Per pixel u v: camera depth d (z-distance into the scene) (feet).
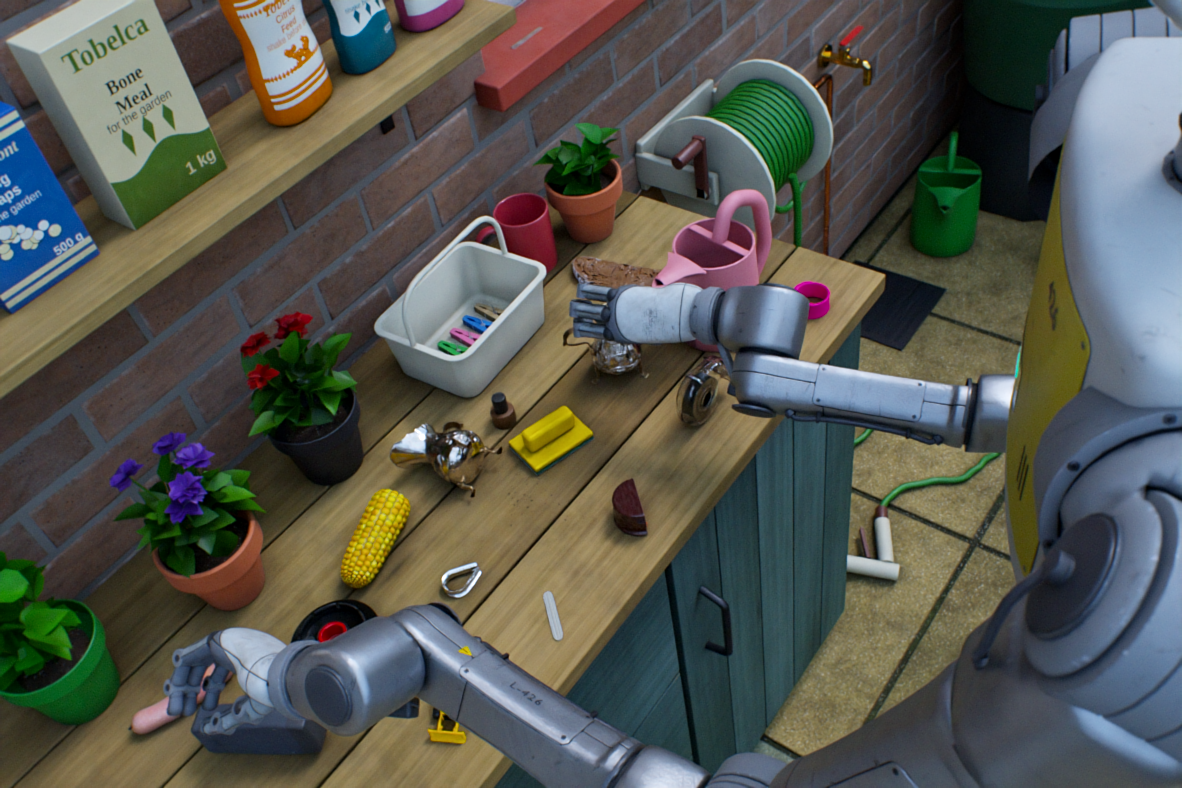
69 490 4.031
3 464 3.783
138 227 3.465
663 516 4.131
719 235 4.475
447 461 4.231
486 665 2.910
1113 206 1.861
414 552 4.174
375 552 4.046
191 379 4.310
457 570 4.042
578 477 4.325
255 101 3.956
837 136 8.574
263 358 4.144
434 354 4.507
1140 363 1.644
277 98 3.696
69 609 3.648
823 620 6.548
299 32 3.673
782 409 3.808
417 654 2.886
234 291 4.315
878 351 8.726
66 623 3.600
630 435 4.468
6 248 3.152
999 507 7.529
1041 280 2.194
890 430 3.712
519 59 5.067
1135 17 2.497
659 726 4.870
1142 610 1.461
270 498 4.473
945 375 8.447
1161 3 1.416
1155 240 1.788
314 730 3.544
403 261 5.056
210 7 3.790
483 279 5.101
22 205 3.144
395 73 3.959
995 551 7.300
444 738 3.604
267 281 4.430
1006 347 8.566
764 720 6.283
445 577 4.026
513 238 5.068
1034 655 1.613
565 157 5.095
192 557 3.830
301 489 4.484
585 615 3.871
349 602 3.971
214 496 3.806
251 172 3.617
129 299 3.300
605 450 4.405
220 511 3.801
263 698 2.967
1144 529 1.515
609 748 2.728
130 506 3.889
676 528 4.083
